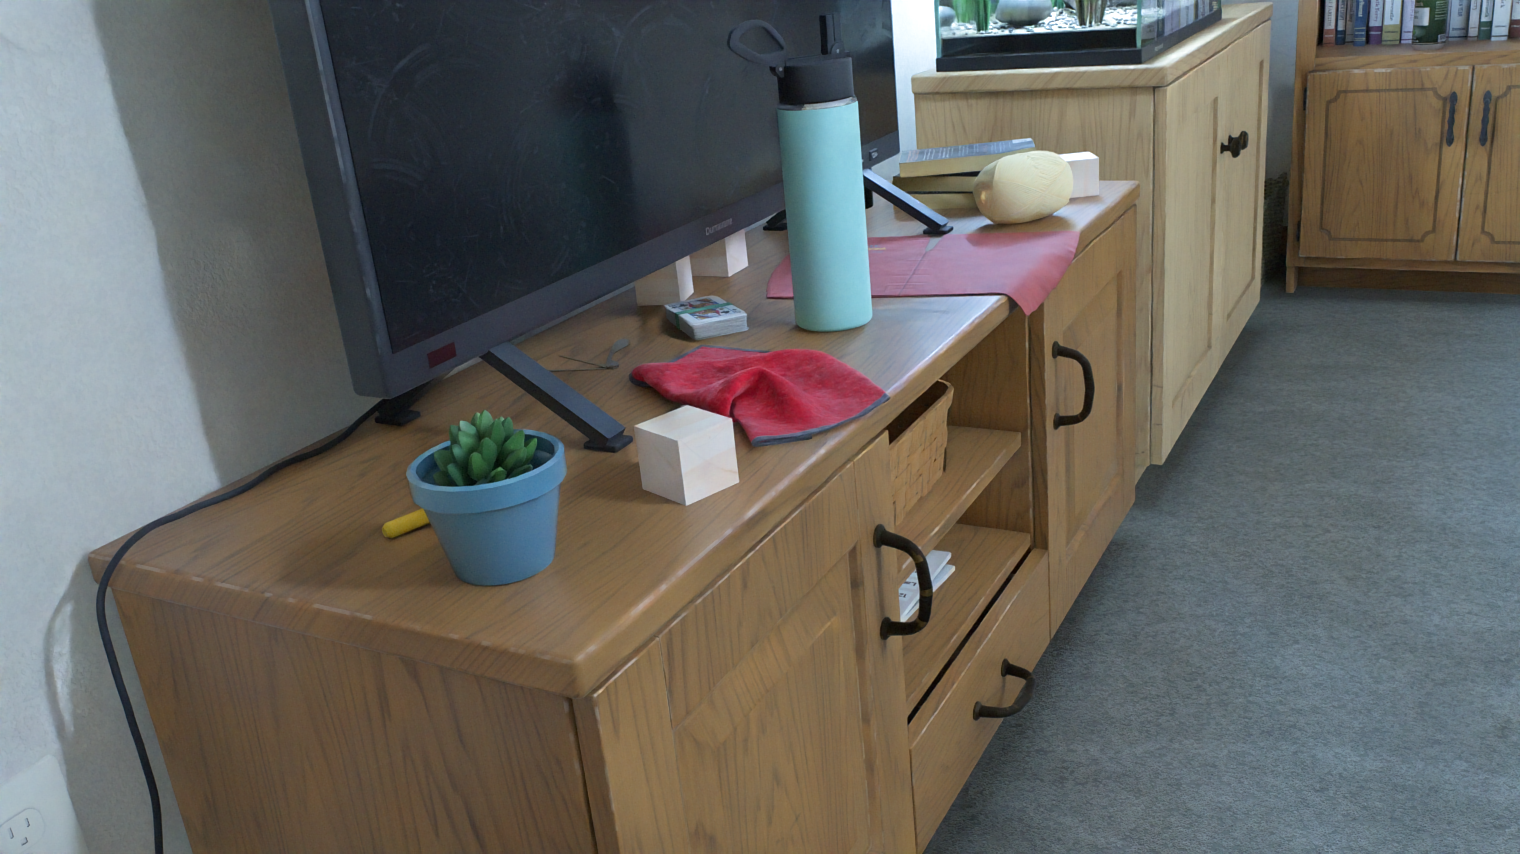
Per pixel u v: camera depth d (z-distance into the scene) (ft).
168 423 3.297
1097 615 5.877
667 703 2.688
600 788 2.540
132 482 3.223
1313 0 9.290
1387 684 5.166
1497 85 8.880
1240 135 7.525
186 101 3.259
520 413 3.699
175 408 3.311
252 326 3.496
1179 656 5.499
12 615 2.984
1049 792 4.743
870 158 5.386
